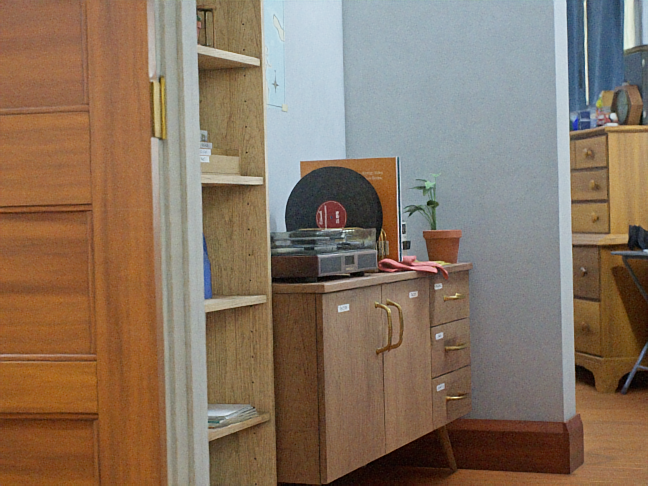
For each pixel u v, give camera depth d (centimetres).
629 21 739.4
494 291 456.7
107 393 236.5
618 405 600.3
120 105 234.7
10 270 241.3
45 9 238.7
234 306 322.5
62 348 239.5
